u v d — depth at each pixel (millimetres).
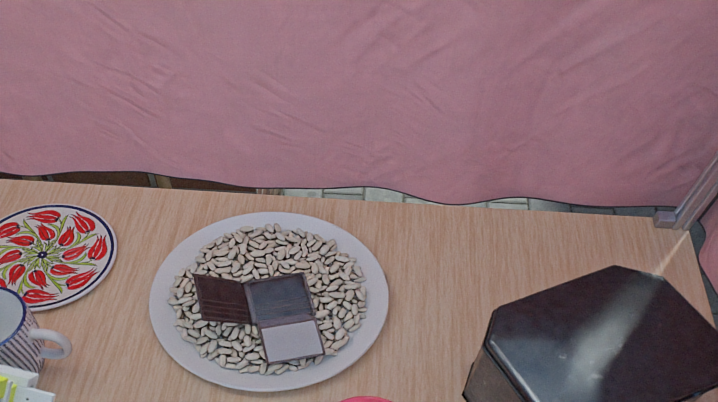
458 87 773
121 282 883
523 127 831
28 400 653
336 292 827
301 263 852
